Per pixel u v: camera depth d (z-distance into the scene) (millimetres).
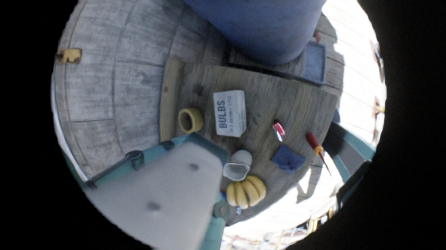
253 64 658
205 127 373
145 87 351
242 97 274
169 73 381
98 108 181
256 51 402
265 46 325
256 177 252
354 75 378
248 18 188
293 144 211
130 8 179
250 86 284
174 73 402
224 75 329
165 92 388
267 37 260
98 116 181
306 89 199
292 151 210
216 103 268
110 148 218
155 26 300
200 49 559
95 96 167
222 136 334
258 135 269
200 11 229
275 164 219
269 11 149
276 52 362
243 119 266
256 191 208
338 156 212
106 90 207
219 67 339
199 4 180
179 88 448
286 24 180
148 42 304
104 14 103
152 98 391
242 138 296
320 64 670
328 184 373
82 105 115
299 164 180
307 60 754
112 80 225
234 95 241
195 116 350
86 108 132
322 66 651
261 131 265
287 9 129
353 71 384
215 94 270
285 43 280
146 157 57
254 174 266
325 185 404
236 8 163
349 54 394
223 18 219
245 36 293
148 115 387
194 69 401
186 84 427
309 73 753
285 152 211
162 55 377
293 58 467
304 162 178
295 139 210
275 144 240
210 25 563
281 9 134
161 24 317
